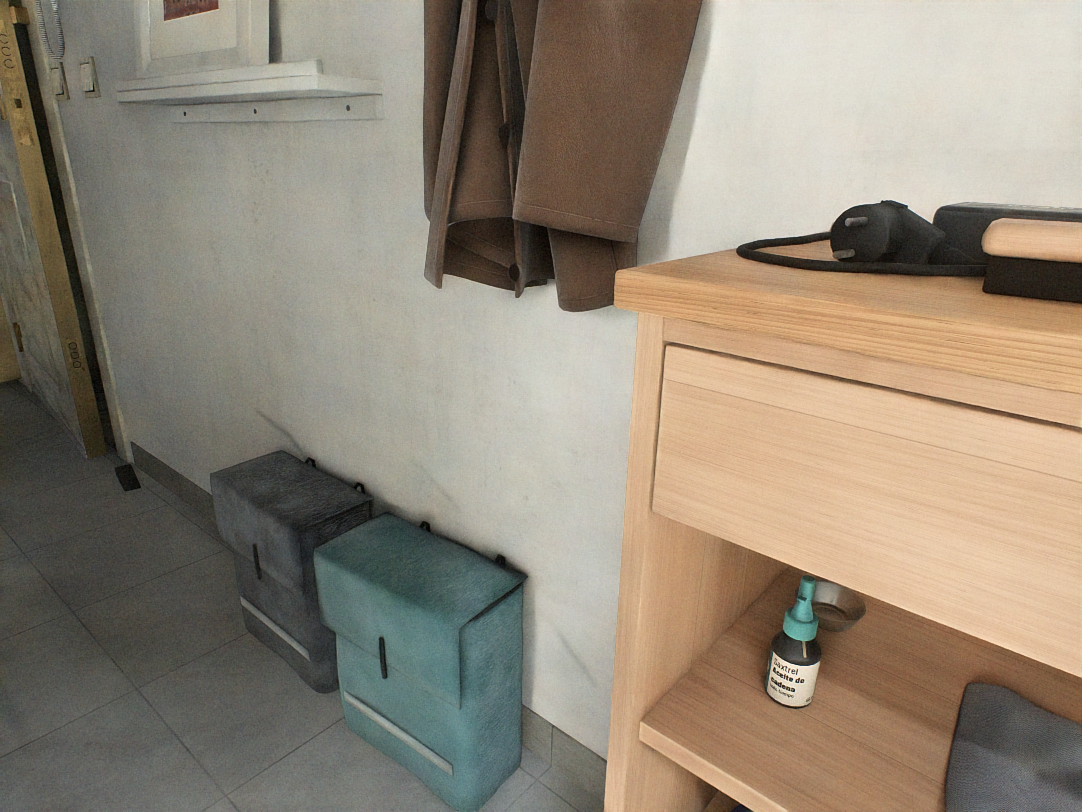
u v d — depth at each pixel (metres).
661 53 0.619
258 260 1.307
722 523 0.408
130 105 1.494
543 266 0.789
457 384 1.020
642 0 0.611
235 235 1.340
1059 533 0.297
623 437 0.842
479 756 0.989
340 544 1.054
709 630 0.582
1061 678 0.565
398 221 1.013
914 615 0.639
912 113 0.562
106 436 2.280
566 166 0.604
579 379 0.864
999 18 0.511
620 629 0.485
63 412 2.251
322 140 1.083
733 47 0.640
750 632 0.611
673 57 0.621
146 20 1.244
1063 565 0.299
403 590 0.948
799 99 0.615
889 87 0.568
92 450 2.113
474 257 0.768
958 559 0.327
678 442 0.413
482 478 1.038
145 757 1.099
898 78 0.562
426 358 1.052
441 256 0.686
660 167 0.719
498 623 0.956
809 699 0.527
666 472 0.425
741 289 0.343
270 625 1.289
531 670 1.079
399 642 0.964
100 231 1.798
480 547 1.084
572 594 0.974
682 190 0.710
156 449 1.944
